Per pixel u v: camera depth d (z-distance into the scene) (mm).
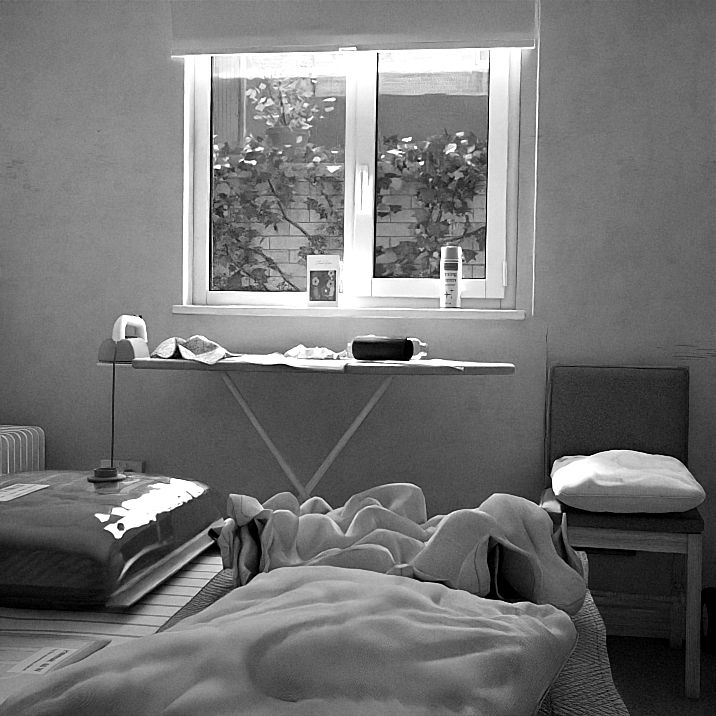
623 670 2881
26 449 3248
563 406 3106
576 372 3108
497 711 832
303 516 1525
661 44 3121
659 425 3039
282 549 1410
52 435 3475
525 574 1378
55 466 3478
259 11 3287
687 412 3033
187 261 3422
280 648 867
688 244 3133
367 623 924
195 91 3448
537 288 3208
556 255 3195
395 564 1387
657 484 2564
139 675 802
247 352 3359
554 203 3189
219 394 3380
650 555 3188
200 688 804
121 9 3378
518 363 3226
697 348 3141
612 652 3034
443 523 1427
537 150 3191
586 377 3097
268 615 960
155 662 839
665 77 3123
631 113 3143
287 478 3356
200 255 3469
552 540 1475
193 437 3399
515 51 3282
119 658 842
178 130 3365
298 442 3345
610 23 3142
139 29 3371
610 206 3164
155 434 3419
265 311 3314
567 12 3160
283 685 826
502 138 3277
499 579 1479
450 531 1410
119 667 829
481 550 1363
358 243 3362
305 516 1521
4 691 1128
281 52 3274
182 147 3365
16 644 1286
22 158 3452
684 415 3034
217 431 3386
